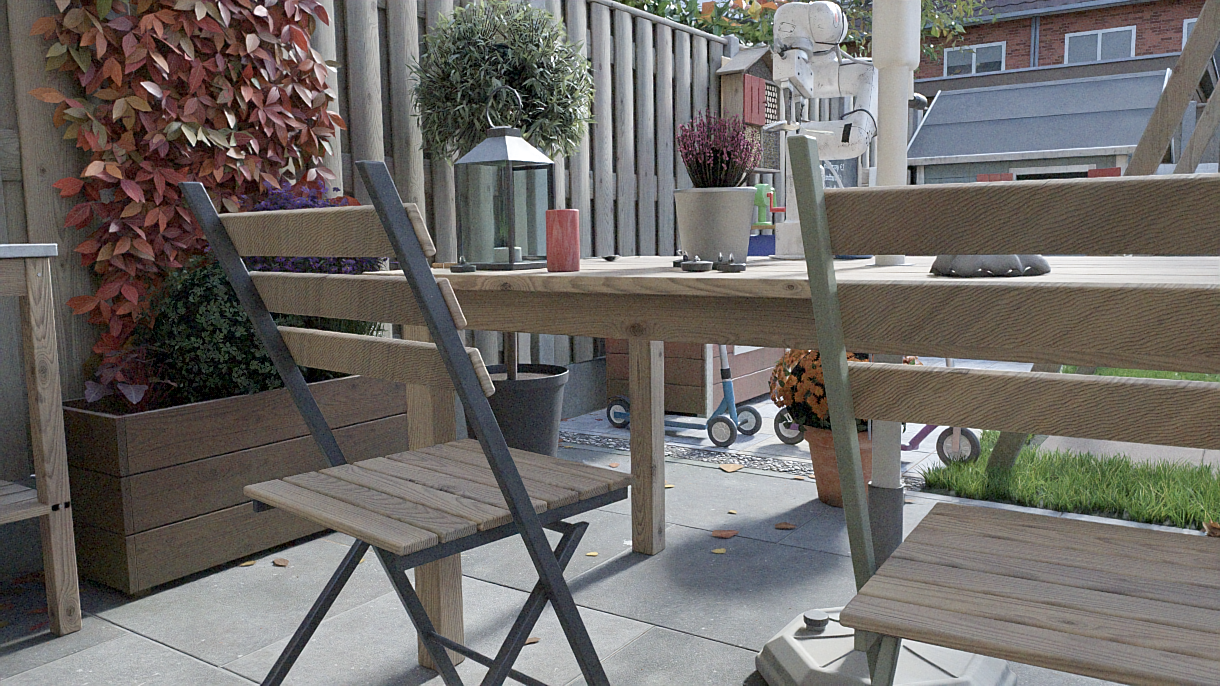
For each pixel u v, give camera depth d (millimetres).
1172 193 672
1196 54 2573
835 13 1832
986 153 7253
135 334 2459
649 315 1408
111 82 2347
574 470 1346
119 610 2056
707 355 3866
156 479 2129
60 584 1918
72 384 2359
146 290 2477
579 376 4162
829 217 809
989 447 3376
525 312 1543
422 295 993
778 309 1289
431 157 3354
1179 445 769
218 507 2262
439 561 1709
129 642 1893
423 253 990
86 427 2120
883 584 897
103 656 1832
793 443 3485
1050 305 758
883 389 876
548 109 2859
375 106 3116
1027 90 7885
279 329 1338
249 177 2595
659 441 2333
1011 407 823
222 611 2041
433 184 3363
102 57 2329
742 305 1319
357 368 1238
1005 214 736
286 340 1336
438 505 1185
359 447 2614
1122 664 726
